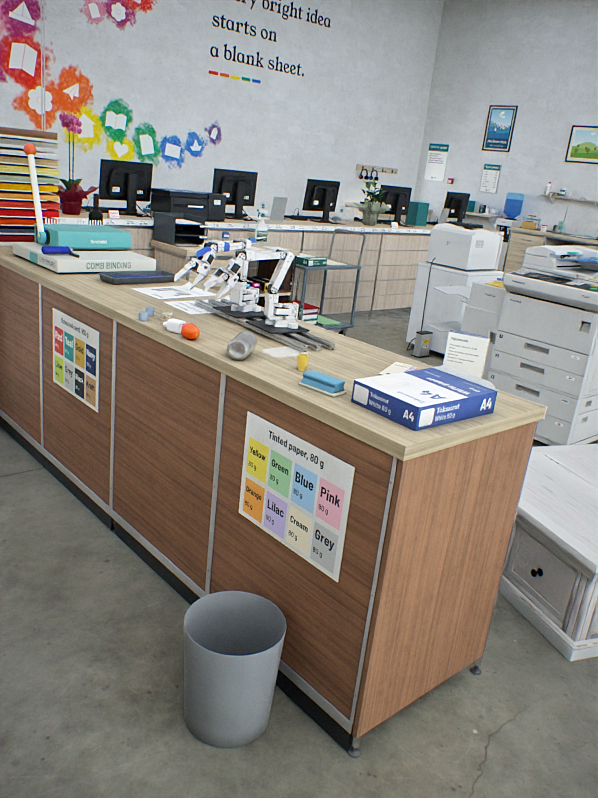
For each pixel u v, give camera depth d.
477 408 1.744
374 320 7.183
